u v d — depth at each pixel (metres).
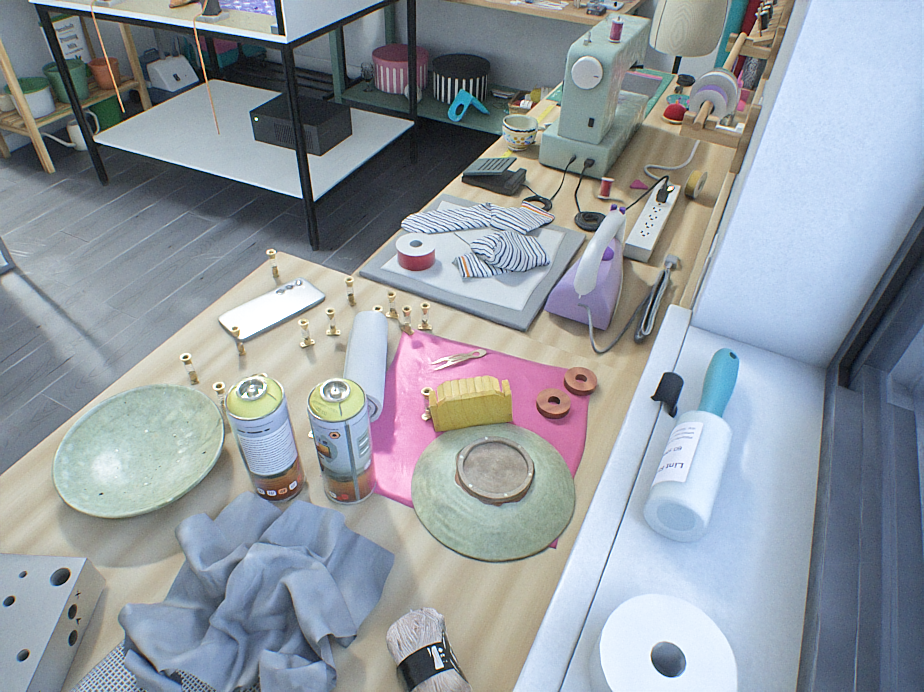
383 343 0.875
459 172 3.039
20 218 2.632
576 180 1.458
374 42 3.718
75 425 0.757
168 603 0.631
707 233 1.196
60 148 3.132
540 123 1.693
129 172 2.953
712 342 0.676
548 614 0.450
